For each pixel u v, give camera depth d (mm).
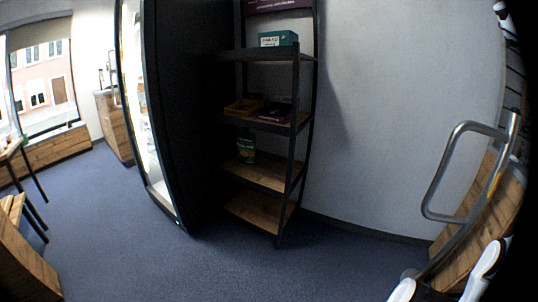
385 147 658
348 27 606
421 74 457
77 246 643
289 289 601
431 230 501
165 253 802
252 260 793
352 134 755
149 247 822
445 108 408
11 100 888
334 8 608
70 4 1306
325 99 793
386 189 691
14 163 886
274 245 883
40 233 493
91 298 367
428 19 342
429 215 334
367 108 674
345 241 818
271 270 723
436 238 468
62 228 719
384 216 718
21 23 675
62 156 1641
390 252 627
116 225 931
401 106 563
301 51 786
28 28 843
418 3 343
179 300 534
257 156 1039
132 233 899
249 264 769
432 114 463
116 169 1651
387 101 602
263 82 977
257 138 1130
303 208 1069
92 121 2229
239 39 974
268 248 866
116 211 1063
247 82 1043
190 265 748
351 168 801
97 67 2114
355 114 720
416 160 557
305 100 860
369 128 692
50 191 1047
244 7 841
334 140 824
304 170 875
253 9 816
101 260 628
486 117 227
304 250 821
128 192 1306
